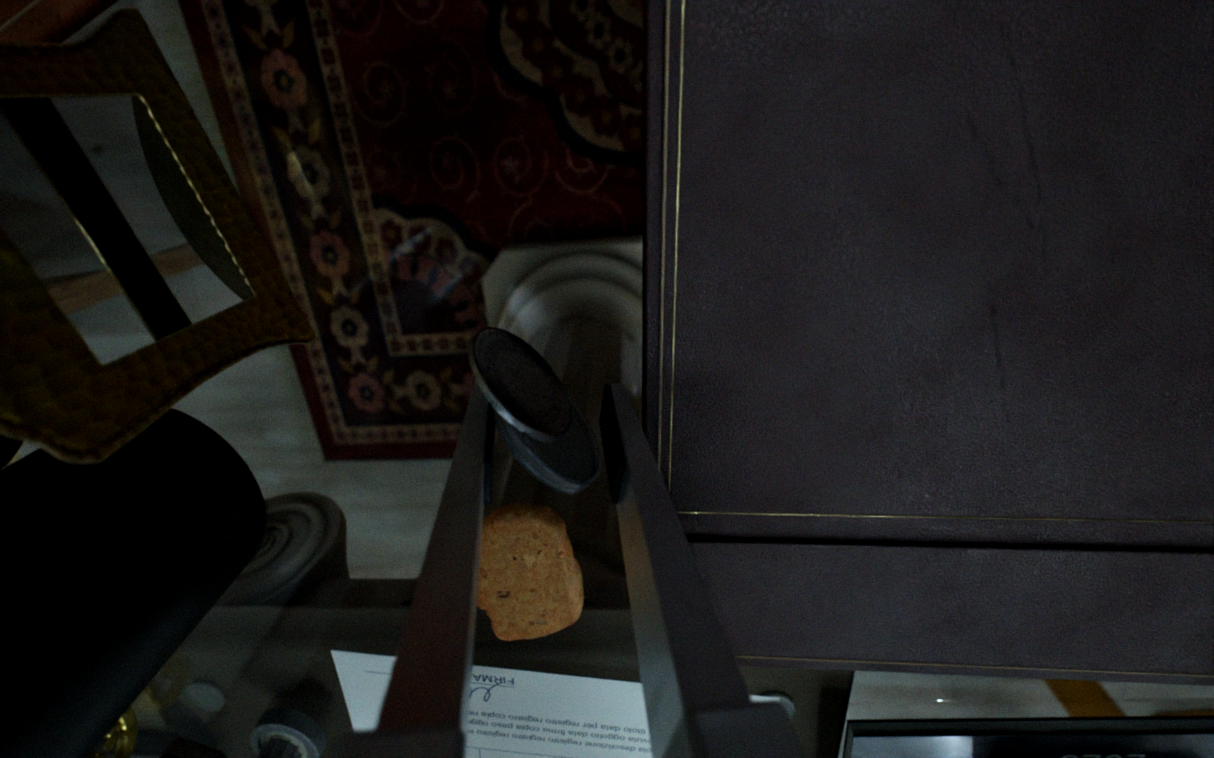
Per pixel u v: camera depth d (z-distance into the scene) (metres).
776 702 0.088
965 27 0.121
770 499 0.178
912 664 0.199
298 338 0.163
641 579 0.118
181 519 0.165
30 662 0.123
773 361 0.157
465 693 0.091
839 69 0.126
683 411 0.167
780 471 0.173
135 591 0.148
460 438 0.133
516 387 0.144
